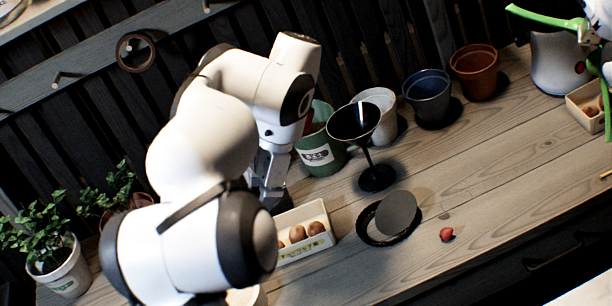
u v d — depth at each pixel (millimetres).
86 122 1662
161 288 834
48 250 1591
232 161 898
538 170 1459
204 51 1661
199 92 1006
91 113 1677
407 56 1798
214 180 859
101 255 854
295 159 1754
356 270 1441
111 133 3754
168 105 1716
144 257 825
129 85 1663
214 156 867
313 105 1681
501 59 1760
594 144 1452
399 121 1724
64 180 1758
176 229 817
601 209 1402
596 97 1544
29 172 1722
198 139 863
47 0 1353
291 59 1184
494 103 1653
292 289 1461
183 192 855
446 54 1729
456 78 1767
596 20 1221
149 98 3698
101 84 1643
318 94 1797
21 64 1541
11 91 1522
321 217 1578
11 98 1531
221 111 928
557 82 1561
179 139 858
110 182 1766
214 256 800
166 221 823
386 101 1687
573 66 1535
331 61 1754
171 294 836
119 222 858
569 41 1492
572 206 1360
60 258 1647
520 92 1649
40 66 1510
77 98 1647
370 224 1518
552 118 1552
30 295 1933
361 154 1686
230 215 806
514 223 1384
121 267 843
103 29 1572
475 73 1603
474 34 1808
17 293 1839
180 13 1524
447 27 1688
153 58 1516
